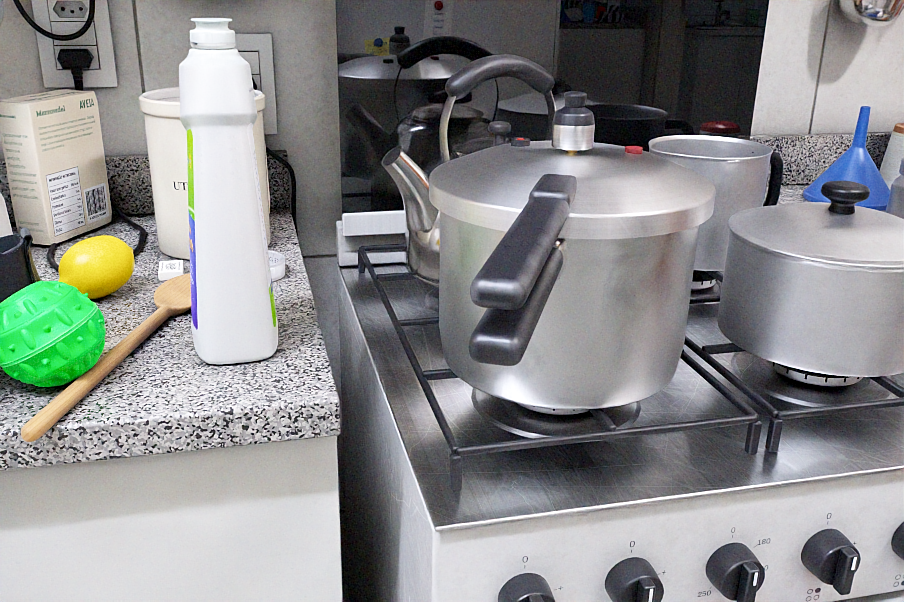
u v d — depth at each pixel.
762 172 0.922
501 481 0.620
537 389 0.632
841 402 0.737
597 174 0.608
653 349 0.634
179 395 0.617
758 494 0.628
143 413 0.592
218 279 0.633
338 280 1.071
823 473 0.636
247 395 0.619
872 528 0.668
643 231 0.580
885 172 1.224
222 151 0.601
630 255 0.594
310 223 1.130
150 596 0.659
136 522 0.634
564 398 0.631
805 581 0.672
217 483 0.638
